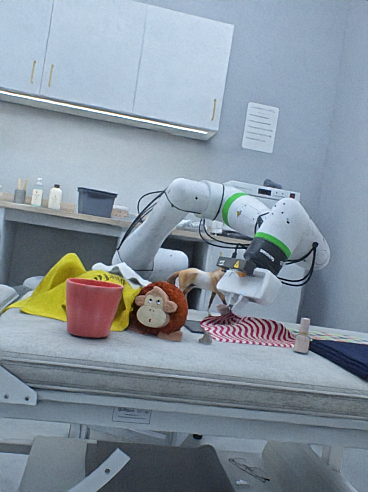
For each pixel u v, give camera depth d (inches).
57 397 32.44
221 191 64.10
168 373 33.32
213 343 40.50
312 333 54.00
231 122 125.00
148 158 121.59
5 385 31.26
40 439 55.34
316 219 129.67
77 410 34.37
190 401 33.48
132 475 48.87
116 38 106.91
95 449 53.51
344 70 126.71
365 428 36.44
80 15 105.44
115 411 34.82
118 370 32.52
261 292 44.74
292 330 53.88
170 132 120.87
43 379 31.79
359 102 116.14
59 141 117.74
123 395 32.69
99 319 35.33
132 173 121.01
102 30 106.34
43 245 117.02
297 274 110.04
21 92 104.57
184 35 109.49
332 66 129.32
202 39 110.23
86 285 34.72
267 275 45.39
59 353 32.30
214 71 110.93
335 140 125.67
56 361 31.99
